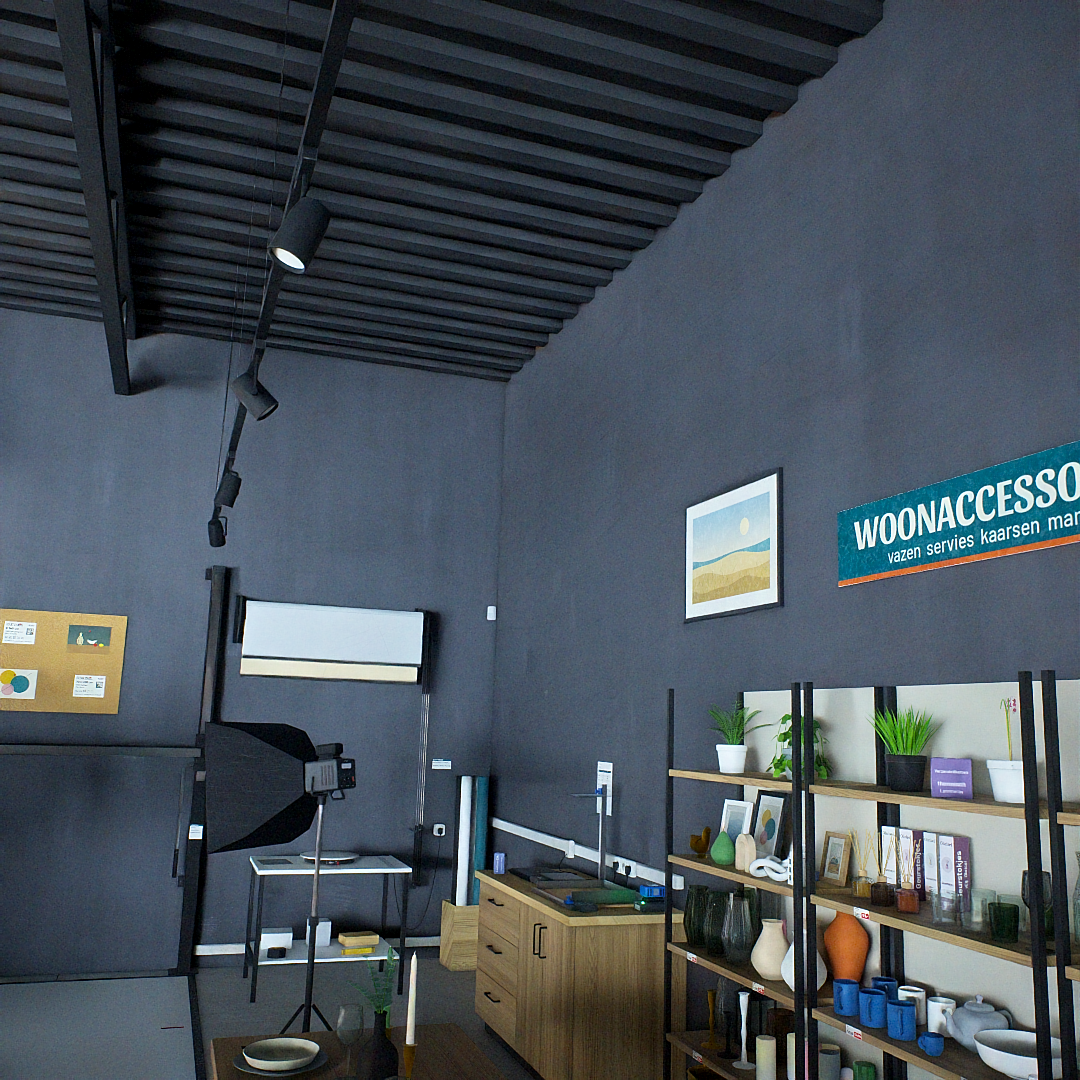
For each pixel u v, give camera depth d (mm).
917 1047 2992
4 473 7321
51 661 7222
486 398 8665
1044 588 3115
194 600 7622
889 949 3605
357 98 4919
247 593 7758
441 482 8415
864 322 4082
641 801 5573
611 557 6263
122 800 7249
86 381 7605
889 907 3234
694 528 5251
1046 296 3211
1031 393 3233
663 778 5354
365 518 8154
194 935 7271
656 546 5684
